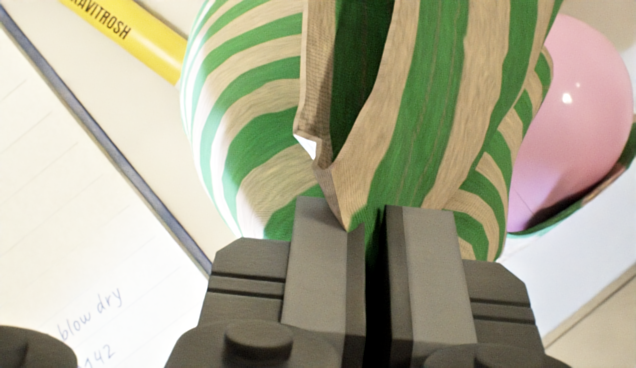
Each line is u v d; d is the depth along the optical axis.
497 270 0.145
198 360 0.106
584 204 0.385
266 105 0.274
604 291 1.342
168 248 0.556
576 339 1.353
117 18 0.531
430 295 0.125
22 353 0.101
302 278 0.126
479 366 0.107
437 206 0.193
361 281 0.127
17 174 0.553
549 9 0.308
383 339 0.128
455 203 0.262
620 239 0.555
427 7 0.202
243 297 0.131
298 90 0.288
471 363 0.110
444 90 0.198
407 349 0.116
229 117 0.277
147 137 0.557
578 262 0.557
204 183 0.292
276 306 0.130
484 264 0.146
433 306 0.123
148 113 0.555
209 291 0.133
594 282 0.559
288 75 0.300
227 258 0.140
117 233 0.556
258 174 0.234
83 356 0.567
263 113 0.267
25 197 0.555
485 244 0.253
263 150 0.247
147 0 0.546
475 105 0.218
